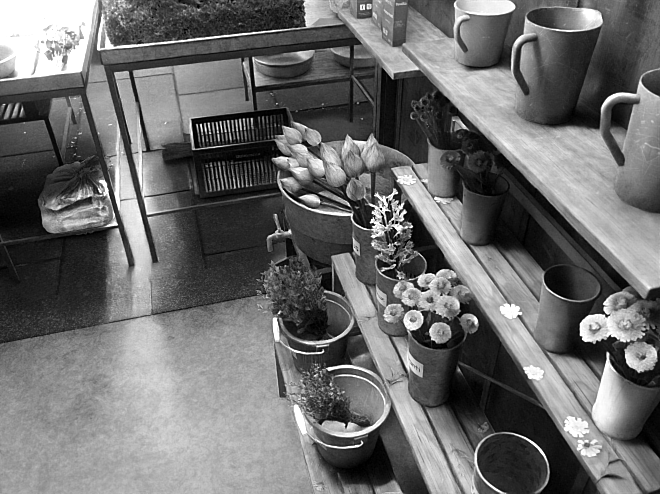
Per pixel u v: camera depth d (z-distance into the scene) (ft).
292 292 5.326
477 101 3.849
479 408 4.676
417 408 4.686
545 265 4.652
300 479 6.319
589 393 3.641
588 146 3.380
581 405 3.620
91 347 7.808
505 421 5.834
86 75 7.703
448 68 4.268
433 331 3.911
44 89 7.233
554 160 3.269
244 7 7.483
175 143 11.723
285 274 5.566
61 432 6.817
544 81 3.428
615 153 2.862
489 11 4.337
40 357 7.690
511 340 3.983
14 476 6.403
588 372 3.765
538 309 3.885
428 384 4.518
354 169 4.992
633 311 2.800
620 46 3.469
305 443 5.518
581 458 3.327
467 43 4.185
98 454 6.590
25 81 7.131
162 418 6.939
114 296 8.539
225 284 8.696
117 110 7.613
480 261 4.636
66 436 6.775
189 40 7.304
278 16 7.522
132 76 10.866
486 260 4.622
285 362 6.268
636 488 3.164
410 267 5.192
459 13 4.115
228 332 7.972
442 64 4.325
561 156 3.301
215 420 6.905
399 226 4.515
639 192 2.854
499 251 4.758
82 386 7.318
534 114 3.576
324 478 5.245
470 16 4.051
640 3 3.267
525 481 3.809
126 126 11.799
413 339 4.314
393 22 5.274
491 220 4.594
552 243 4.505
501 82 4.068
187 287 8.660
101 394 7.220
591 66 3.741
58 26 7.910
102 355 7.698
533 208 4.397
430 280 4.147
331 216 6.155
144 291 8.610
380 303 5.127
